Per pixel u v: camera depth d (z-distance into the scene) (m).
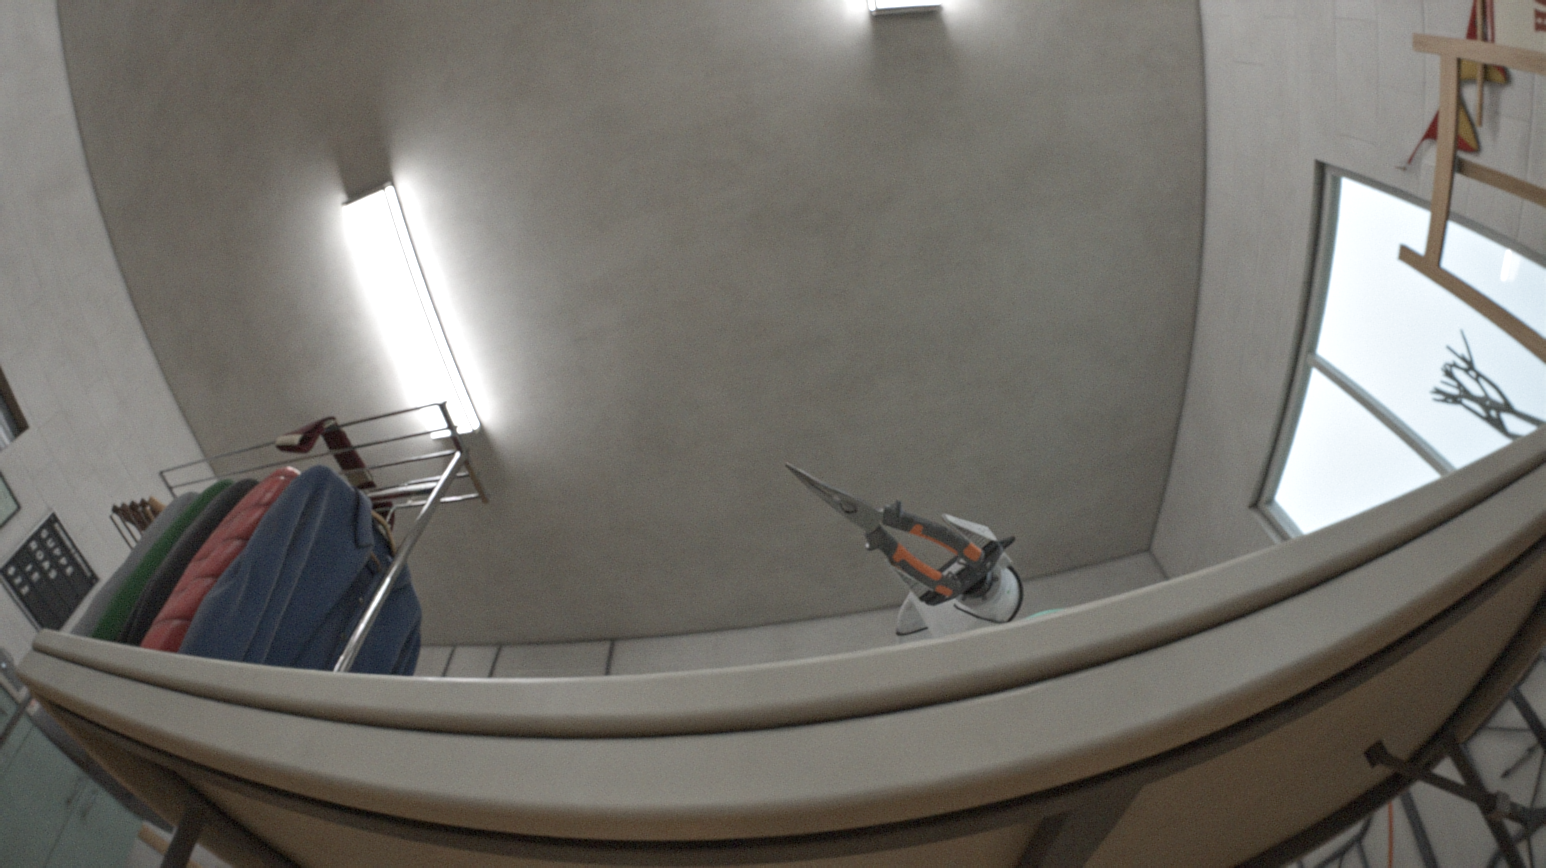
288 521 0.869
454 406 2.654
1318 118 1.358
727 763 0.190
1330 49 1.170
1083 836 0.253
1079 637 0.199
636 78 2.035
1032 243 2.376
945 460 2.933
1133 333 2.582
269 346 2.525
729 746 0.196
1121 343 2.610
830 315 2.549
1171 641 0.191
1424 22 0.738
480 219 2.288
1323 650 0.158
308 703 0.222
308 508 0.955
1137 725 0.166
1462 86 0.699
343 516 1.060
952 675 0.200
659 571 3.282
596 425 2.805
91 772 0.571
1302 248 1.652
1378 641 0.157
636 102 2.084
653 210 2.308
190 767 0.225
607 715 0.210
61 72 1.446
